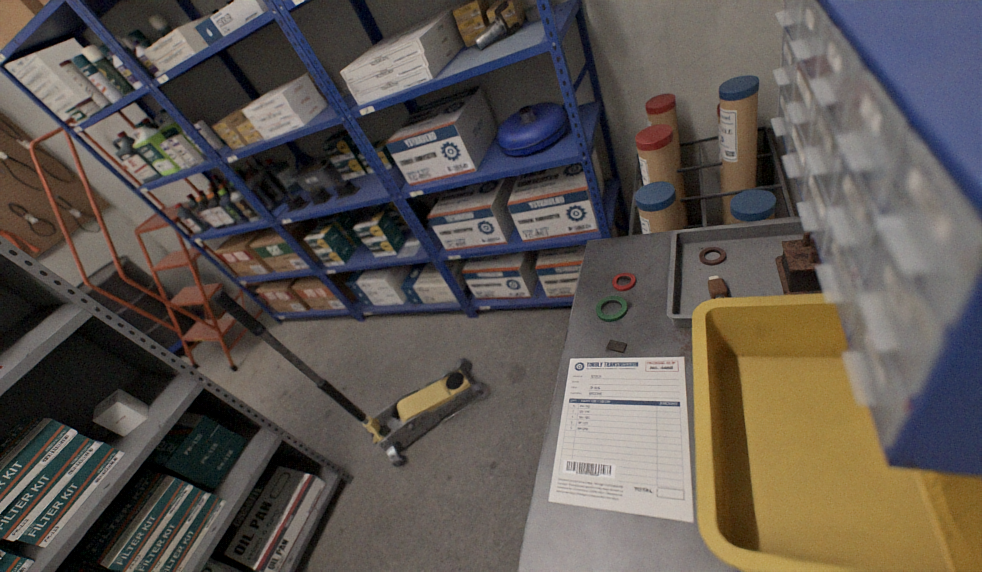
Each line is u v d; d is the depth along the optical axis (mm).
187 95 2454
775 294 777
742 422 645
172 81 2408
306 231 2645
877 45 305
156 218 3062
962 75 249
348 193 2154
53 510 1154
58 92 2745
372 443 2120
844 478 550
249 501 1899
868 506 521
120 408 1342
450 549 1607
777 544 529
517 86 1874
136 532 1301
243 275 2996
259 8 1533
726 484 595
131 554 1286
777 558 425
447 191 2169
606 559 591
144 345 1304
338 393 1757
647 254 982
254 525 1793
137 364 1592
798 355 676
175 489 1402
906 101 254
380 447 2083
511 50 1359
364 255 2508
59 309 1276
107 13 2190
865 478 541
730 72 1605
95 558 1281
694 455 642
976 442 274
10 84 2822
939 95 245
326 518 1915
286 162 2558
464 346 2356
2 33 1938
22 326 1307
